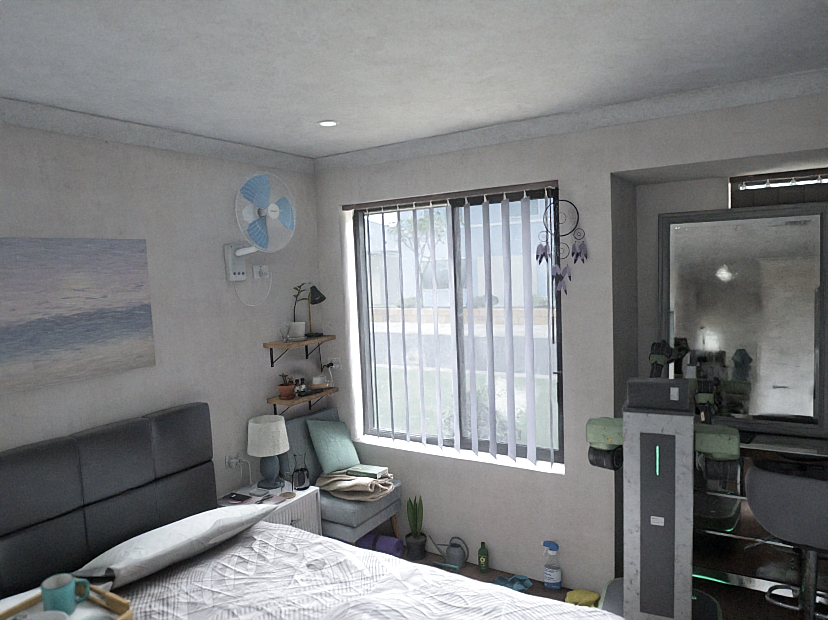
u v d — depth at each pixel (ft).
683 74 7.164
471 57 6.326
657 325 10.538
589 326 9.195
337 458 11.055
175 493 8.779
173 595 6.463
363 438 12.238
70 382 7.799
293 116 8.423
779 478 7.073
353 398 12.183
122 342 8.326
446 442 11.427
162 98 7.257
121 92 6.931
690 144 8.165
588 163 8.965
